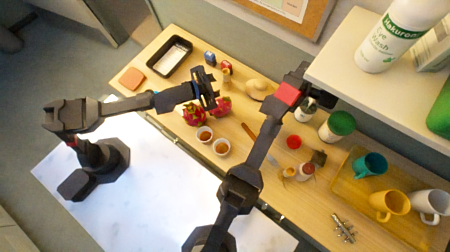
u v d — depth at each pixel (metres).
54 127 0.521
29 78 2.058
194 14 0.892
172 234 0.802
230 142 0.825
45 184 0.899
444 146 0.349
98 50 2.142
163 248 0.787
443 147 0.350
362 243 0.680
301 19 0.564
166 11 1.021
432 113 0.353
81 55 2.130
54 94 1.978
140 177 0.887
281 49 0.732
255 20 0.699
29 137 1.832
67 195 0.824
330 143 0.793
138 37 2.175
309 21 0.554
